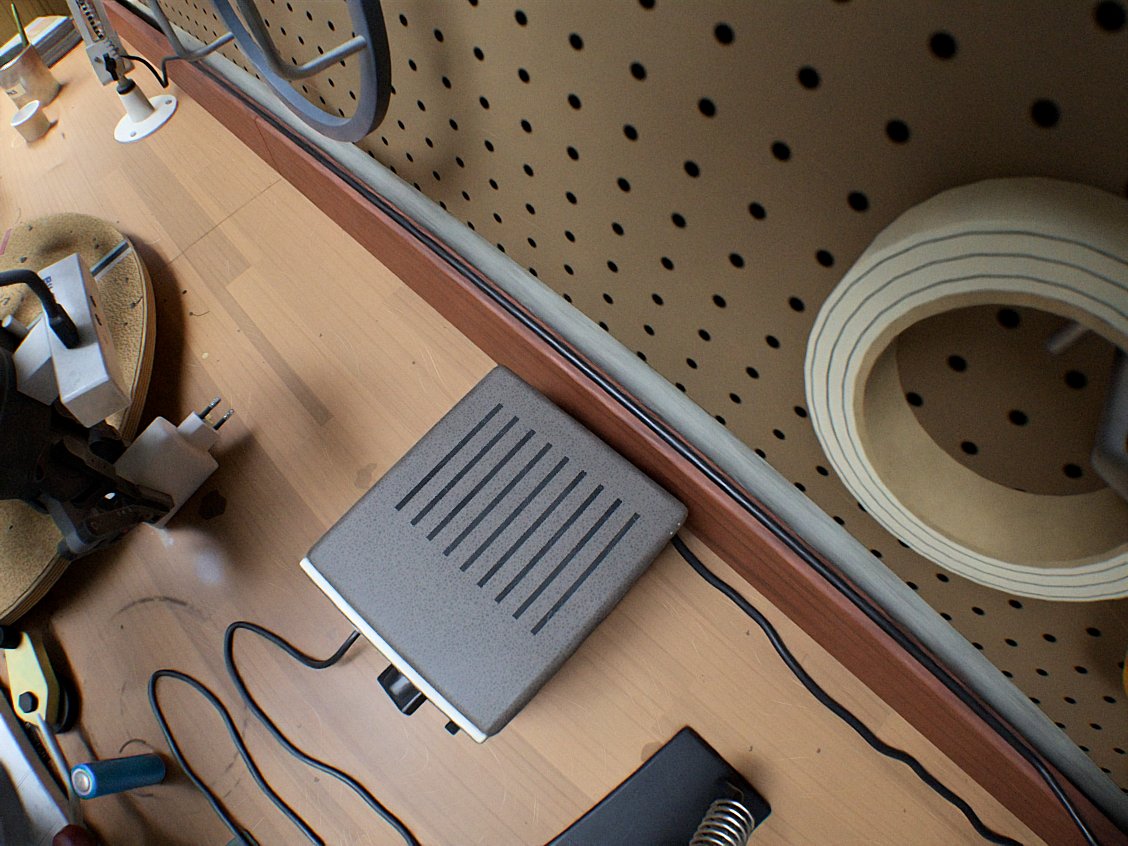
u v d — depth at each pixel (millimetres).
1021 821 244
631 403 302
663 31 140
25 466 208
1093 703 165
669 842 264
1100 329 72
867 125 116
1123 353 72
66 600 334
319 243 461
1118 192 77
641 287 245
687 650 321
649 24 141
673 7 131
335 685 316
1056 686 182
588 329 369
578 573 259
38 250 423
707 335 233
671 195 190
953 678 235
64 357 200
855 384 128
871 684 292
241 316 432
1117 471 56
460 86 231
